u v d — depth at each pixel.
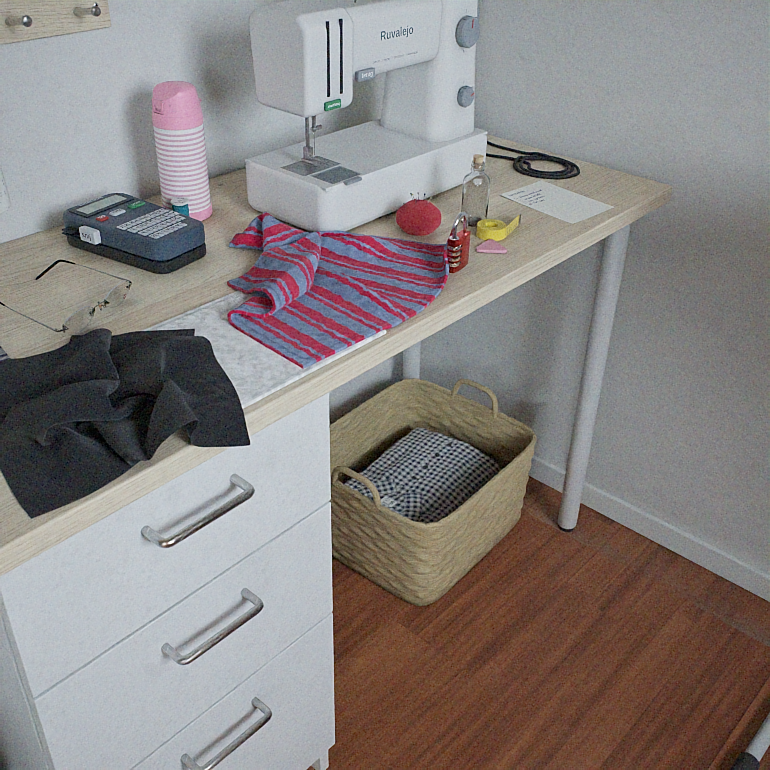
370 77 1.230
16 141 1.191
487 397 2.038
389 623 1.657
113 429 0.835
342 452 1.861
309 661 1.199
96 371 0.919
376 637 1.629
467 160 1.422
